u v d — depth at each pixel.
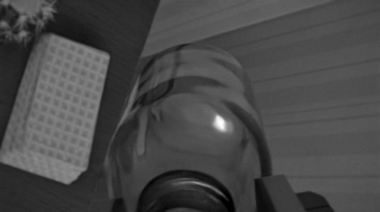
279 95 0.726
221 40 0.890
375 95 0.599
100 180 1.010
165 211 0.109
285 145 0.679
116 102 0.531
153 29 0.957
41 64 0.463
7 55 0.474
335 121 0.631
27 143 0.448
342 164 0.596
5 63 0.473
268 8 0.786
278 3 0.766
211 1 0.814
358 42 0.652
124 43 0.542
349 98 0.628
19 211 0.467
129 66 0.543
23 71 0.482
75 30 0.514
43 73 0.461
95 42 0.525
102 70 0.493
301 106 0.685
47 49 0.466
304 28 0.742
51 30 0.500
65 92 0.471
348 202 0.568
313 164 0.630
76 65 0.479
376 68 0.614
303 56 0.721
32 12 0.415
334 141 0.619
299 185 0.633
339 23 0.692
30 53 0.487
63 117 0.468
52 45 0.468
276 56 0.764
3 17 0.406
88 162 0.509
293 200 0.110
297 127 0.676
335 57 0.673
